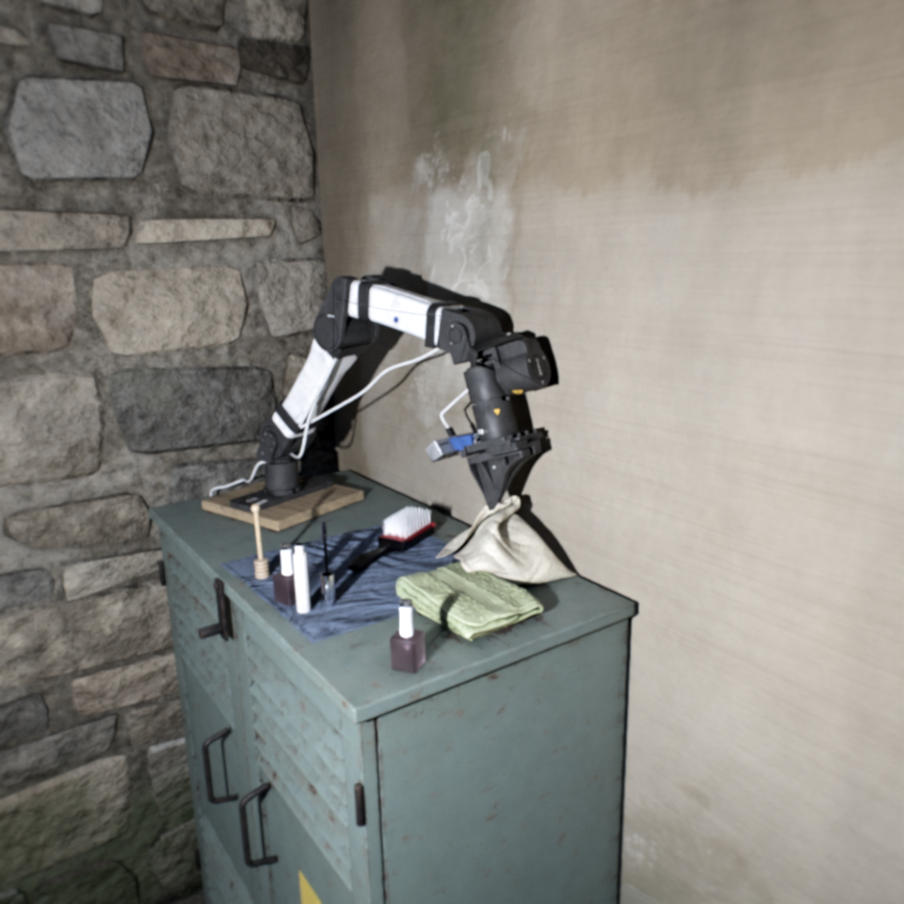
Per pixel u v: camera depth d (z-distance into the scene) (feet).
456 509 4.543
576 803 3.499
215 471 5.254
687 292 2.961
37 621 4.793
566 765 3.405
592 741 3.476
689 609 3.207
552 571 3.580
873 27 2.273
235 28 4.796
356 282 3.911
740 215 2.725
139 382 4.870
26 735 4.906
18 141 4.246
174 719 5.448
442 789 3.006
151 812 5.514
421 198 4.323
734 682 3.077
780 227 2.610
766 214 2.644
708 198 2.819
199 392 5.088
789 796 2.950
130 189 4.641
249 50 4.832
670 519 3.213
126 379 4.825
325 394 4.357
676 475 3.149
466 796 3.089
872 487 2.495
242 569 3.821
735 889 3.247
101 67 4.404
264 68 4.914
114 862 5.396
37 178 4.333
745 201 2.700
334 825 3.109
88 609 4.948
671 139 2.909
